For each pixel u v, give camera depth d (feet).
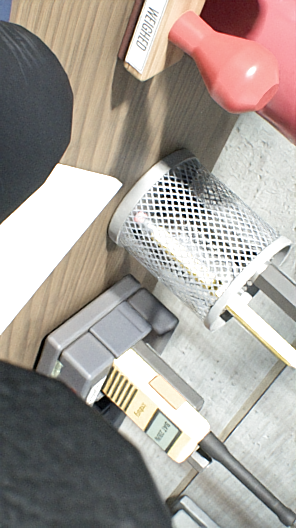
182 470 3.450
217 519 3.477
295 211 2.338
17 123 0.273
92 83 1.490
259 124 2.260
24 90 0.275
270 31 1.495
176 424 2.315
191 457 2.395
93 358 2.283
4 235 1.604
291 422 2.828
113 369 2.373
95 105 1.562
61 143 0.295
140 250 2.204
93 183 1.757
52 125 0.286
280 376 2.742
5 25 0.286
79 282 2.232
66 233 1.842
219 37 1.373
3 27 0.283
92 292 2.383
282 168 2.288
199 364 2.995
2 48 0.276
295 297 2.104
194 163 2.171
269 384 2.800
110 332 2.336
